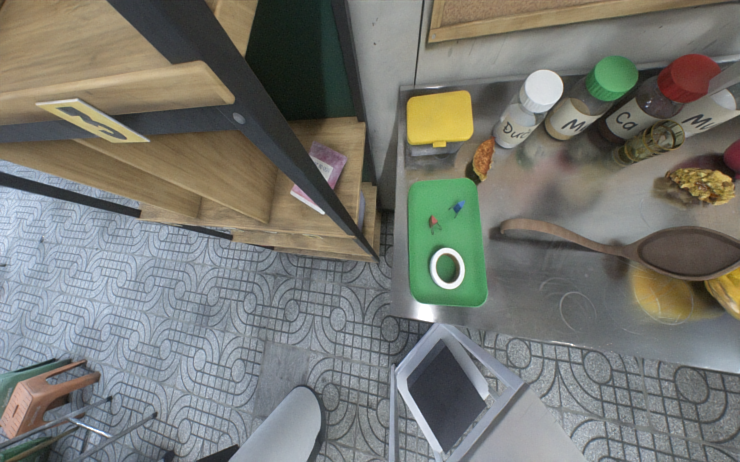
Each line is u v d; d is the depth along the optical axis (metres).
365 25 0.346
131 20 0.076
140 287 1.575
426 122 0.395
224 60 0.098
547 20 0.298
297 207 0.491
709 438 0.793
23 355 1.694
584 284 0.339
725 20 0.287
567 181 0.377
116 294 1.613
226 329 1.341
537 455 0.319
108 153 0.220
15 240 2.058
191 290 1.466
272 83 0.447
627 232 0.341
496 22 0.307
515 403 0.339
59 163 0.325
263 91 0.126
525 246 0.369
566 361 0.934
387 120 0.547
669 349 0.301
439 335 0.937
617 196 0.355
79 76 0.108
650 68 0.342
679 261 0.291
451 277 0.382
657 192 0.344
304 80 0.430
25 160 0.295
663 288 0.317
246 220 0.516
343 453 1.049
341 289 1.231
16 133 0.180
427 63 0.393
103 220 1.832
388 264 1.202
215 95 0.101
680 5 0.267
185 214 0.523
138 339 1.476
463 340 0.631
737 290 0.264
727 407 0.800
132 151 0.238
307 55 0.379
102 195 1.909
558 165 0.386
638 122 0.327
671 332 0.304
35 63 0.123
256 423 1.174
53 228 1.965
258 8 0.318
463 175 0.421
